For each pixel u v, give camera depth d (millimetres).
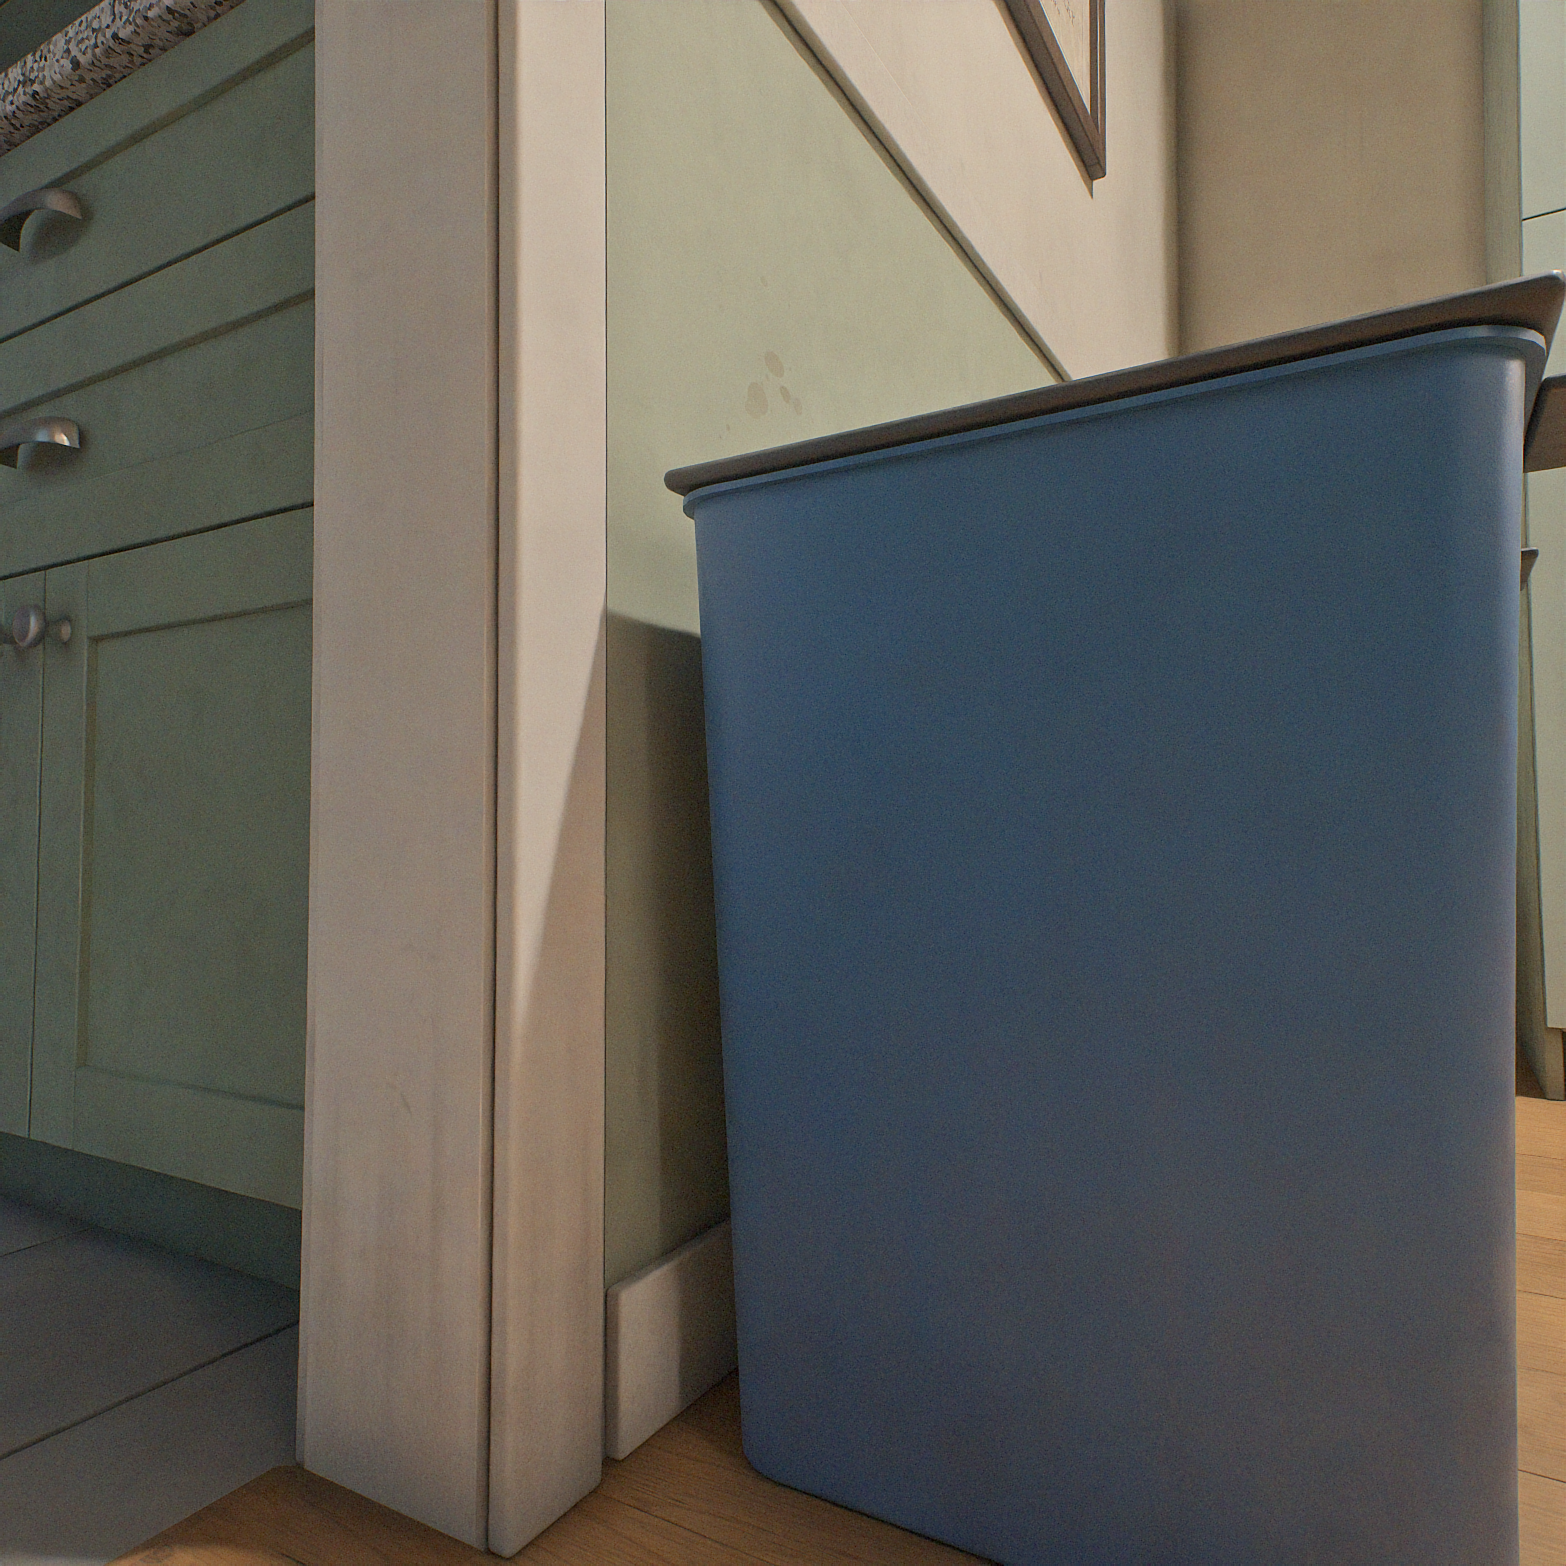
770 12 744
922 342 966
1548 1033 1286
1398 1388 394
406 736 524
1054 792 457
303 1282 555
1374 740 396
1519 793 1465
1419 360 390
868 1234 502
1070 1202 454
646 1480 536
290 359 677
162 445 747
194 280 720
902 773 493
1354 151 1963
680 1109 619
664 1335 583
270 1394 622
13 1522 514
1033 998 462
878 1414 500
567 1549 486
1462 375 385
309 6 665
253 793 680
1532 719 1304
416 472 527
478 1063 491
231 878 688
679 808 626
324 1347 537
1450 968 386
